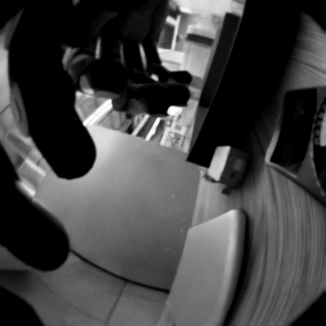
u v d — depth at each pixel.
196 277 0.095
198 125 0.301
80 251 0.348
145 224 0.461
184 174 0.615
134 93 0.078
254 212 0.086
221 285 0.057
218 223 0.113
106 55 0.098
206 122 0.157
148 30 0.123
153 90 0.071
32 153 0.919
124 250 0.389
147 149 0.676
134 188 0.543
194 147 0.199
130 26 0.098
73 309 0.071
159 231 0.451
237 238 0.078
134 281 0.321
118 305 0.156
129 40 0.120
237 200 0.122
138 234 0.434
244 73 0.092
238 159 0.124
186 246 0.171
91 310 0.096
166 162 0.643
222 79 0.107
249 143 0.130
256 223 0.078
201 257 0.111
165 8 0.100
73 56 0.063
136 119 7.129
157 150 0.680
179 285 0.117
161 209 0.504
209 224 0.132
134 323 0.100
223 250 0.082
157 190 0.551
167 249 0.412
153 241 0.425
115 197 0.507
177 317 0.065
